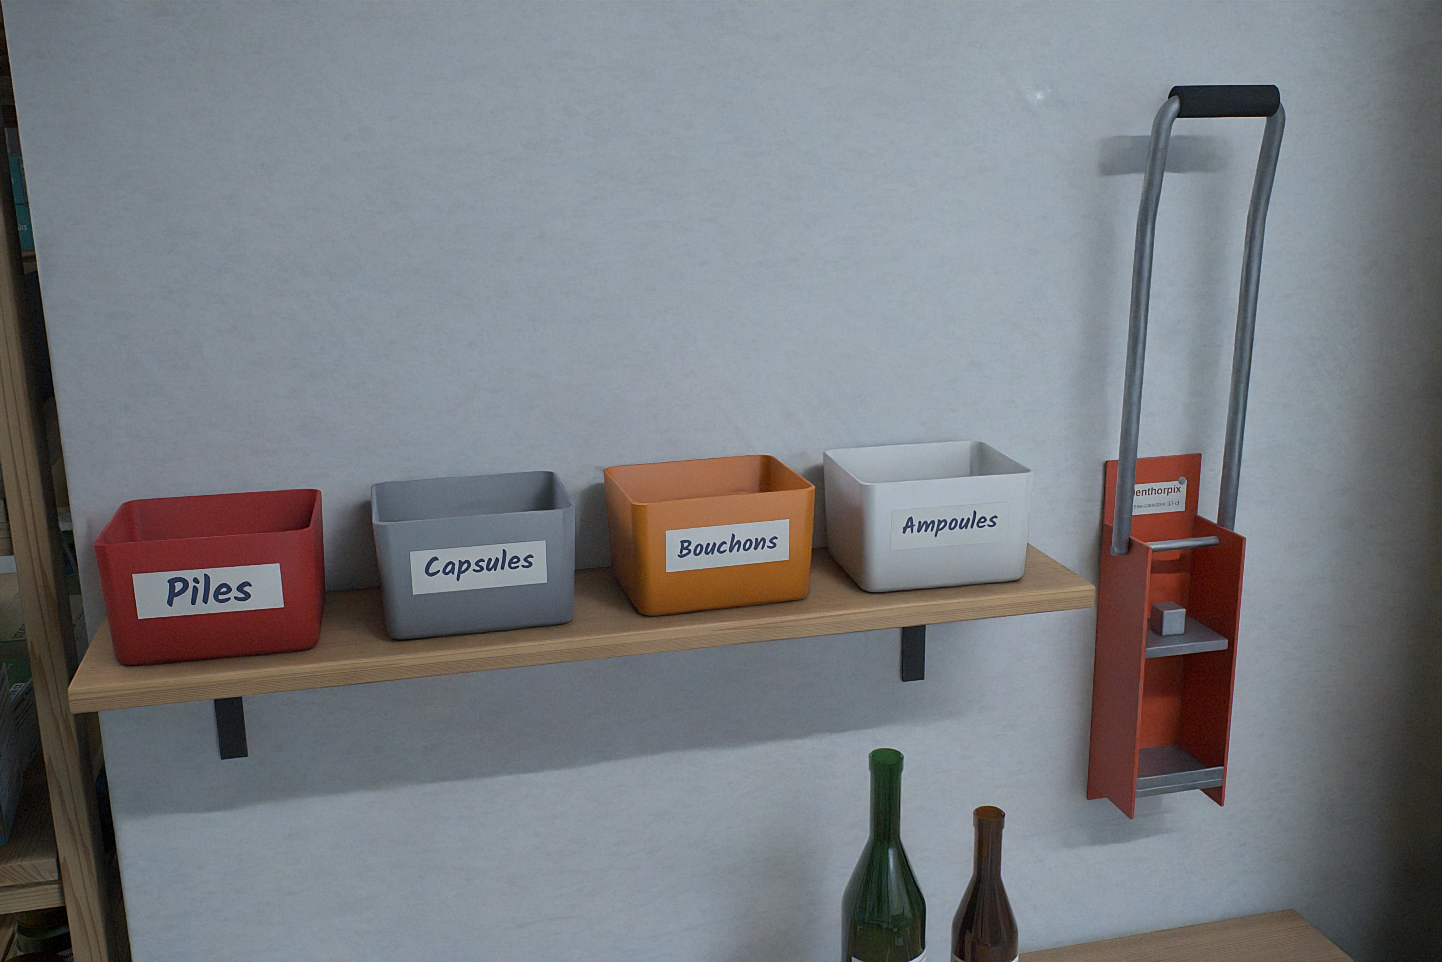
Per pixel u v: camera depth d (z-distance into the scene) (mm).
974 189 1251
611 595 1174
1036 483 1338
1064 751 1420
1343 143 1330
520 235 1165
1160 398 1348
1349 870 1549
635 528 1099
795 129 1199
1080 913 1474
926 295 1265
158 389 1125
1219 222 1318
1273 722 1475
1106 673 1377
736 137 1189
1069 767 1426
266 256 1121
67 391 1108
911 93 1216
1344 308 1374
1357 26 1304
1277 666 1458
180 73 1074
